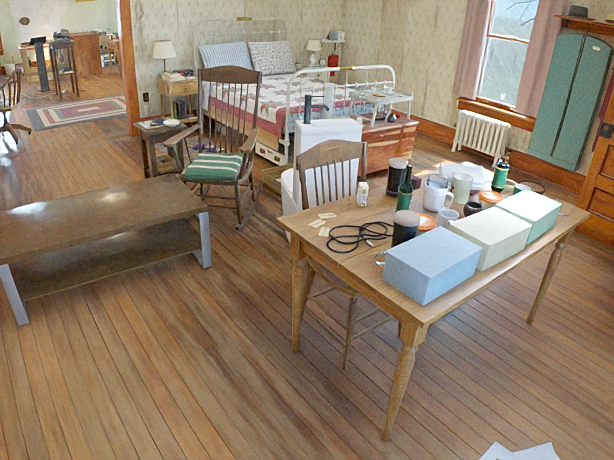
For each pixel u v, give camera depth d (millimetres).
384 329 2359
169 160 3657
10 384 1848
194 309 2429
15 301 2117
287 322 2377
